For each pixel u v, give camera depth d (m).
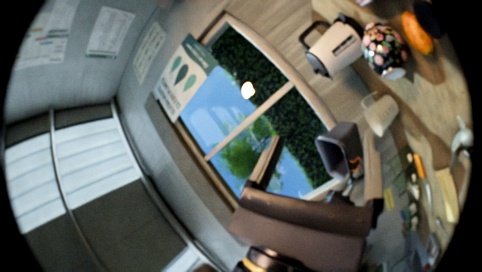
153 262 0.938
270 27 0.638
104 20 0.636
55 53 0.363
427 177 0.197
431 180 0.165
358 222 0.058
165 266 0.989
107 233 0.792
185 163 1.113
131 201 1.202
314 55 0.375
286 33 0.613
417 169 0.279
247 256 0.081
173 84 1.000
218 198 1.039
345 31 0.287
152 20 1.012
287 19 0.587
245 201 0.120
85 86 1.015
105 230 0.794
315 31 0.545
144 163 1.459
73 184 0.751
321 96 0.621
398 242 0.422
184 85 0.954
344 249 0.051
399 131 0.372
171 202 1.371
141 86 1.220
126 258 0.771
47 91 0.495
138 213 1.183
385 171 0.510
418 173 0.273
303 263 0.060
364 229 0.052
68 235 0.419
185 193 1.211
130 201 1.193
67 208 0.511
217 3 0.717
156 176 1.387
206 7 0.756
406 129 0.308
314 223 0.076
